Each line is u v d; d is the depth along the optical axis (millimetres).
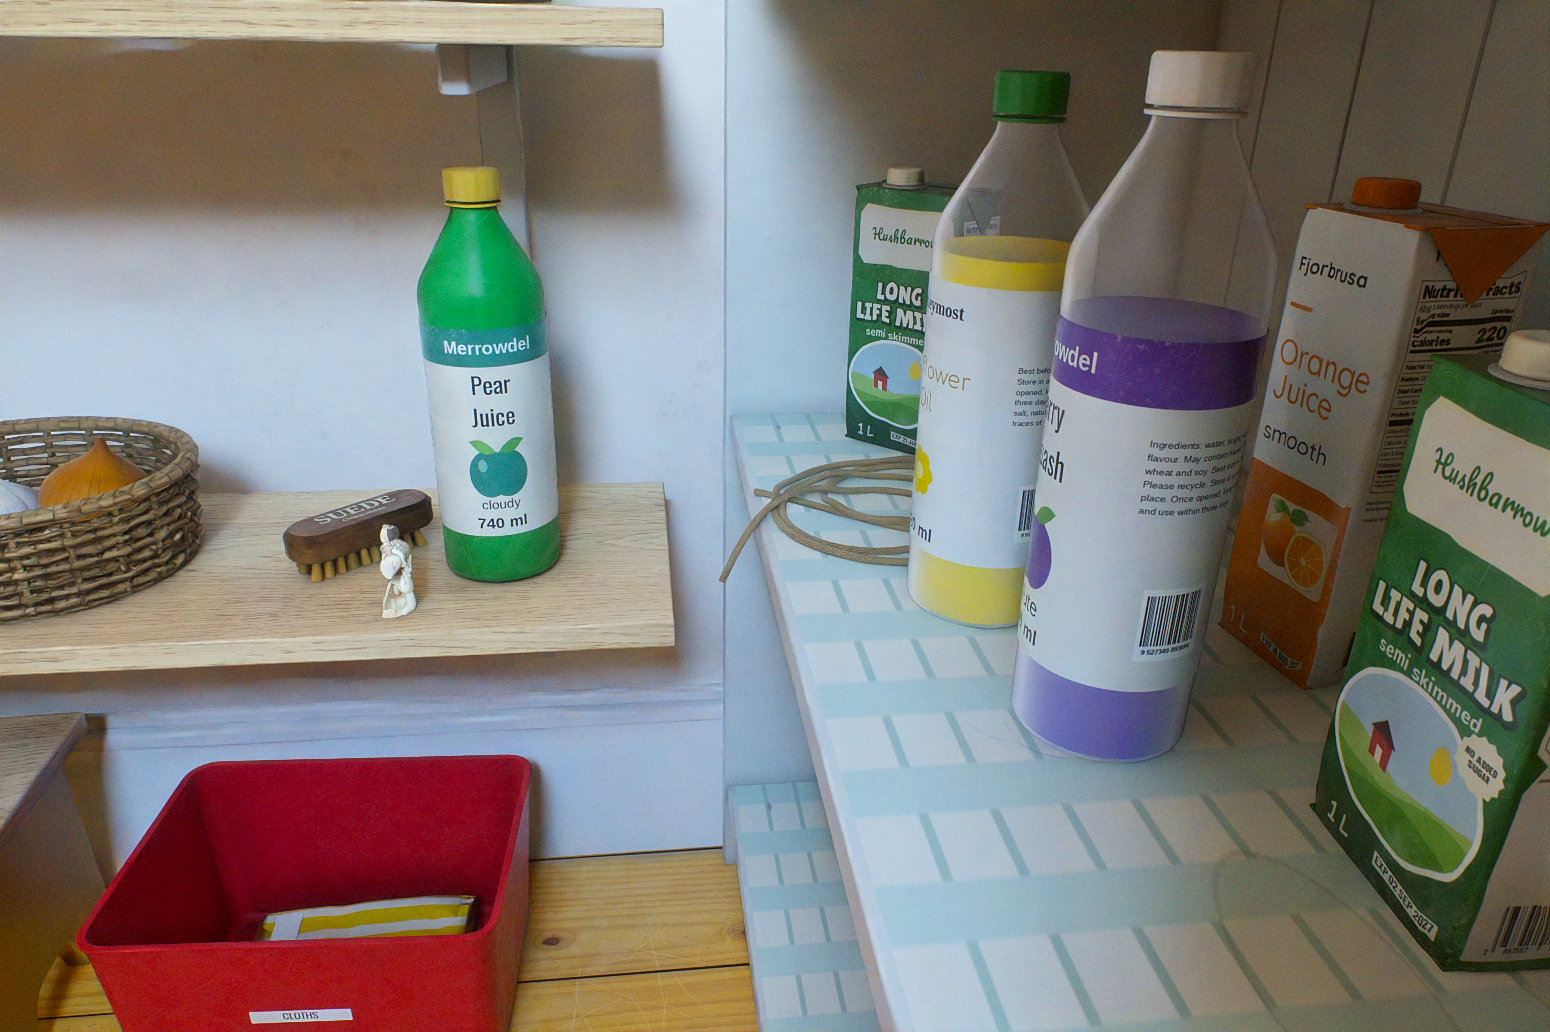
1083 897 391
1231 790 449
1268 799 444
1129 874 402
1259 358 403
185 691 984
